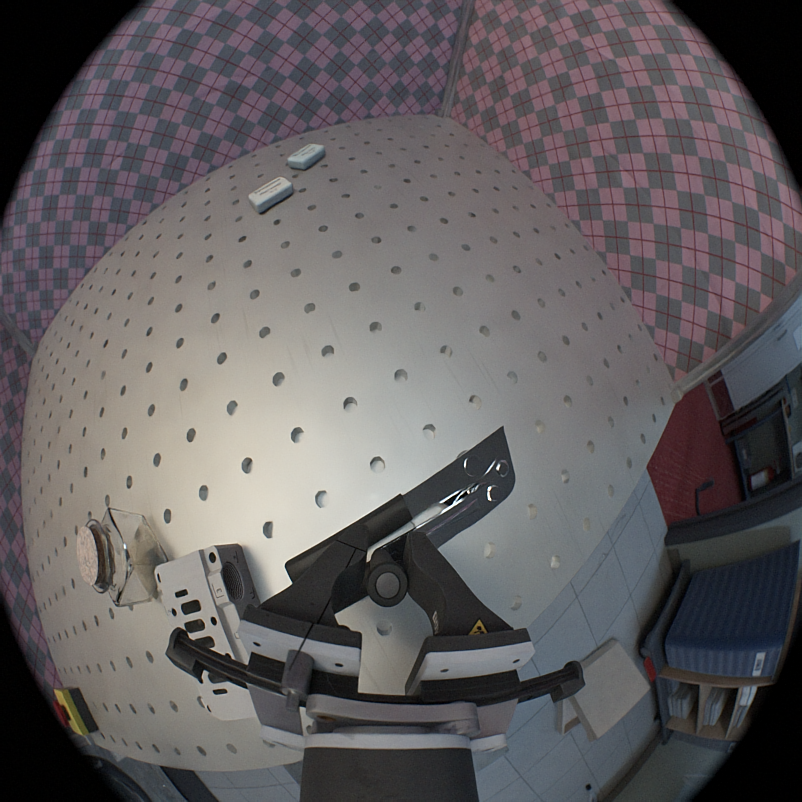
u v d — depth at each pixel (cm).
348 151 37.8
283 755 12.5
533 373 27.0
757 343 77.5
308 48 24.4
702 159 11.1
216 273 26.5
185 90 17.3
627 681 57.7
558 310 30.7
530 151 38.7
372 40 27.7
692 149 11.8
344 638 7.3
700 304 22.4
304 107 35.3
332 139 39.8
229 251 27.8
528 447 24.4
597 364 29.1
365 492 21.5
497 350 27.3
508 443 24.2
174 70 12.4
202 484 19.5
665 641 65.0
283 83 28.5
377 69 34.3
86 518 14.7
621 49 10.4
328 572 10.7
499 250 32.6
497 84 34.2
